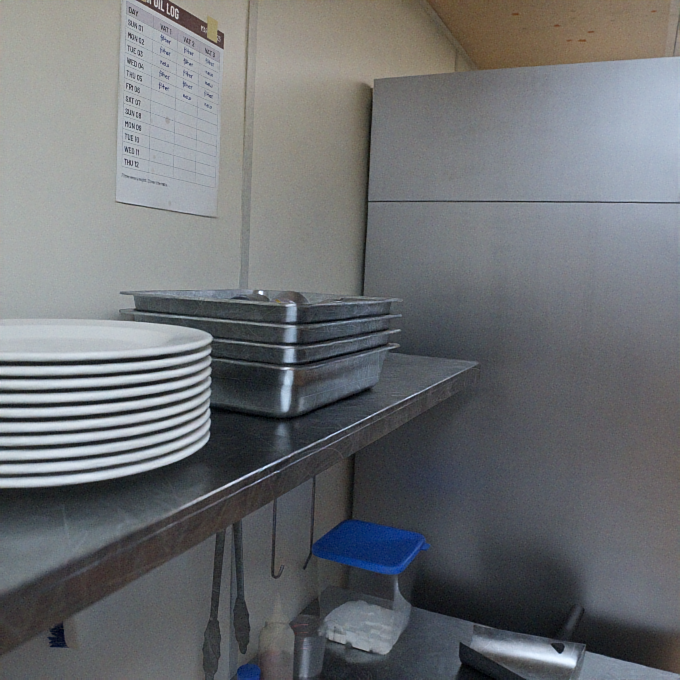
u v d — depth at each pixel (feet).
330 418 2.395
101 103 2.509
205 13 3.030
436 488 4.793
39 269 2.320
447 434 4.724
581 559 4.386
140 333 1.996
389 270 4.812
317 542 4.169
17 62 2.151
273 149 3.699
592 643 4.396
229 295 3.158
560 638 3.942
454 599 4.802
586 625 4.405
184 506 1.466
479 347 4.572
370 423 2.488
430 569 4.865
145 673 3.060
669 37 6.109
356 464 5.058
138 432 1.479
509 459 4.545
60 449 1.383
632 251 4.099
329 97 4.274
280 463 1.854
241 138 3.400
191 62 2.964
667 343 4.055
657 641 4.214
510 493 4.561
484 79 4.403
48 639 2.497
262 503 1.780
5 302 2.203
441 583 4.836
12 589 1.052
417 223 4.691
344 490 5.115
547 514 4.461
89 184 2.495
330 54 4.231
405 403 2.849
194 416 1.656
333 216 4.492
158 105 2.793
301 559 4.517
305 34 3.908
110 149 2.576
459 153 4.519
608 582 4.321
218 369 2.356
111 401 1.498
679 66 3.893
